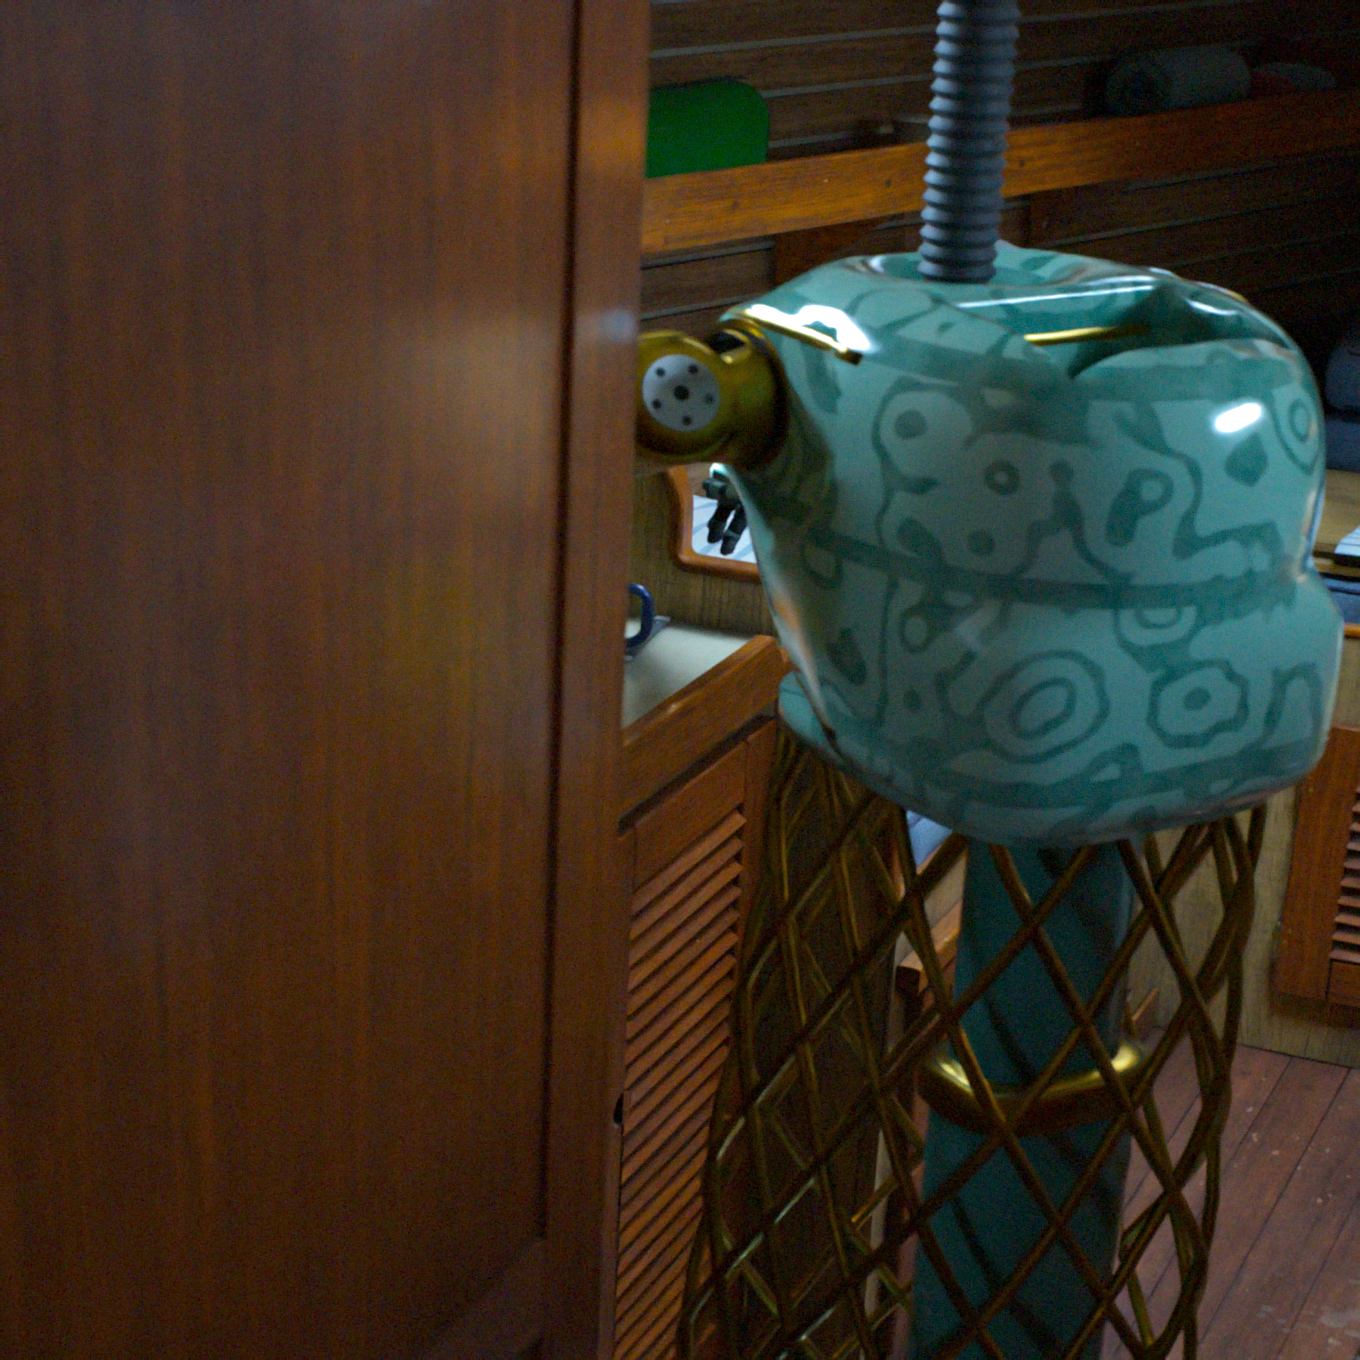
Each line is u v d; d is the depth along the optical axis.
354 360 1.021
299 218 0.967
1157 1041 3.432
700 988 2.341
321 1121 1.126
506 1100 1.286
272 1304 1.122
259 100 0.930
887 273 1.688
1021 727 1.499
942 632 1.515
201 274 0.921
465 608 1.143
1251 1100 3.301
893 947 2.444
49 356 0.857
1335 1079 3.357
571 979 1.313
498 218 1.097
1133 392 1.463
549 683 1.231
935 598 1.517
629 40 1.157
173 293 0.909
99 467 0.893
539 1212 1.350
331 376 1.009
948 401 1.485
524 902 1.257
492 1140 1.281
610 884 1.331
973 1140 1.699
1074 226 3.507
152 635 0.941
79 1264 0.985
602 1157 1.396
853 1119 1.691
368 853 1.113
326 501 1.025
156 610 0.940
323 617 1.041
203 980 1.019
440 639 1.129
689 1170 2.413
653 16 2.931
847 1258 1.726
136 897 0.967
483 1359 1.316
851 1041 1.937
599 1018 1.354
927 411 1.492
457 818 1.178
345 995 1.121
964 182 1.611
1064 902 1.649
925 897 1.895
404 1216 1.215
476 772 1.185
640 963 2.219
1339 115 3.462
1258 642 1.534
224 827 1.010
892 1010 2.474
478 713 1.174
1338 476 3.465
